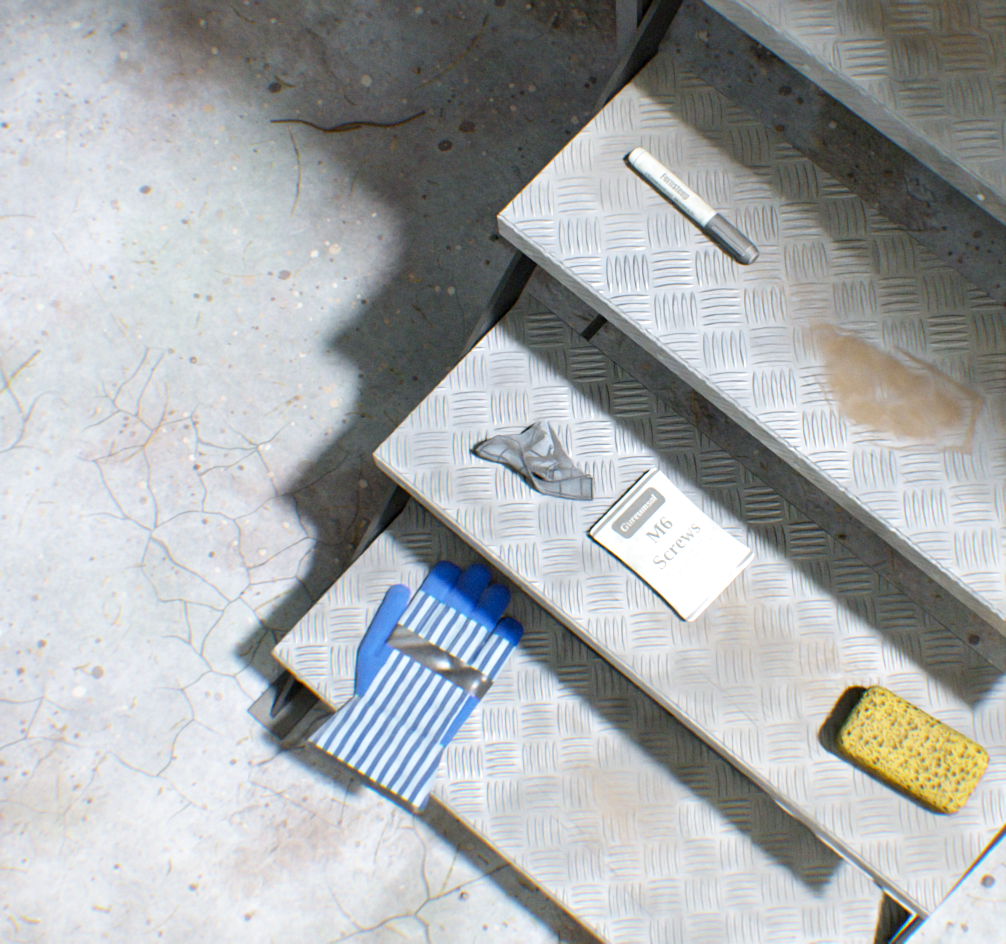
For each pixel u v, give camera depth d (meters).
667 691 1.737
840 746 1.689
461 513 1.790
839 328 1.626
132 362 2.284
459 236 2.340
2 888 2.077
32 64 2.416
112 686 2.156
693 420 2.266
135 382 2.276
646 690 1.763
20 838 2.096
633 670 1.744
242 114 2.393
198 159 2.372
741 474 1.805
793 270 1.645
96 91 2.403
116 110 2.394
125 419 2.261
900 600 1.766
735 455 2.253
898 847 1.692
